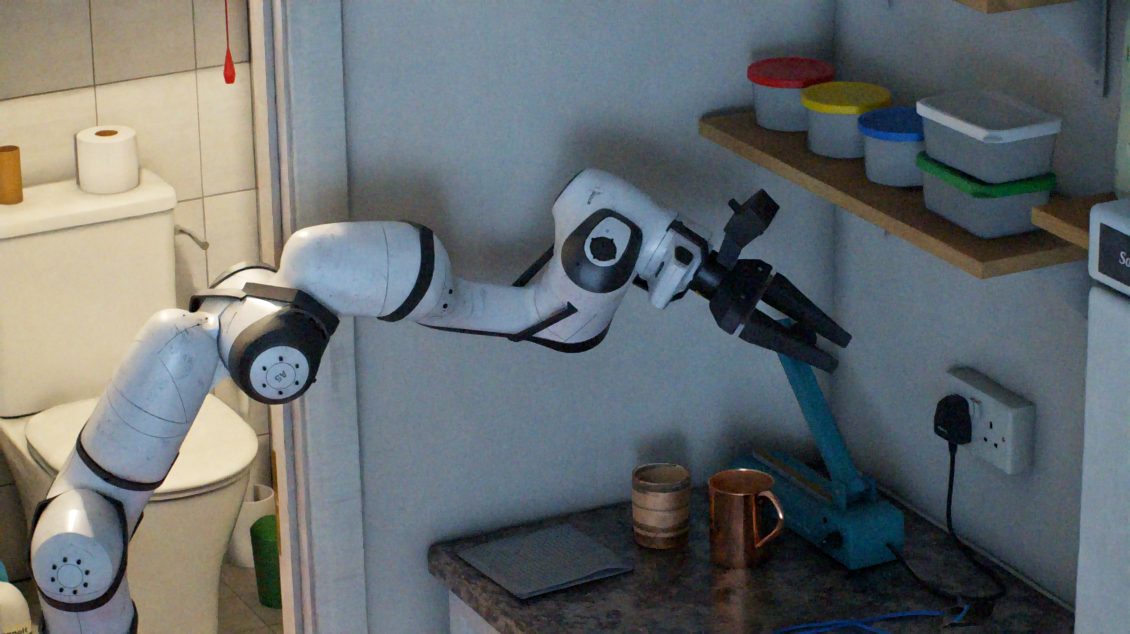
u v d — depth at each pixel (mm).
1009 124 3605
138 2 5988
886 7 4044
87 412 5809
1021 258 3574
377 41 3889
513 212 4046
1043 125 3594
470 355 4081
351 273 3696
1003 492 4010
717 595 3969
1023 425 3910
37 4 5897
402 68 3915
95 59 5983
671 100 4102
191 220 6174
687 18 4076
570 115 4042
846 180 3838
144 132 6074
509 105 3998
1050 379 3871
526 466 4169
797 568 4039
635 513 4103
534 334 3882
